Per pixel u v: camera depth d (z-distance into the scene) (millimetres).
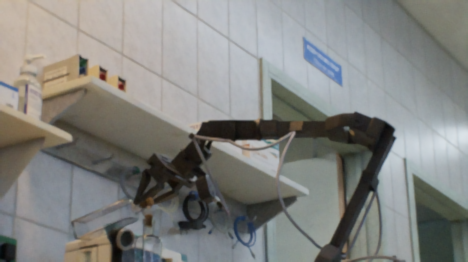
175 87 3215
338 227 1859
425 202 5355
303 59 4098
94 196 2744
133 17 3091
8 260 2372
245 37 3700
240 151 3121
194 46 3371
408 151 4929
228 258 3276
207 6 3503
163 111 3126
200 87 3349
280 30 3968
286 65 3950
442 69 5673
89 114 2641
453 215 5556
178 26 3309
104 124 2710
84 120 2681
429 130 5263
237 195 3335
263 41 3820
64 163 2664
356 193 1875
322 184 4570
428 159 5156
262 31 3830
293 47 4040
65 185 2648
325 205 4528
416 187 5089
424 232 8066
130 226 2856
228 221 3297
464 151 5708
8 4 2604
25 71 2441
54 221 2582
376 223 4421
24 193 2507
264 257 3482
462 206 5437
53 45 2728
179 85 3238
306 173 4634
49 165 2610
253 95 3660
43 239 2532
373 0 4944
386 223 4495
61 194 2627
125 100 2558
